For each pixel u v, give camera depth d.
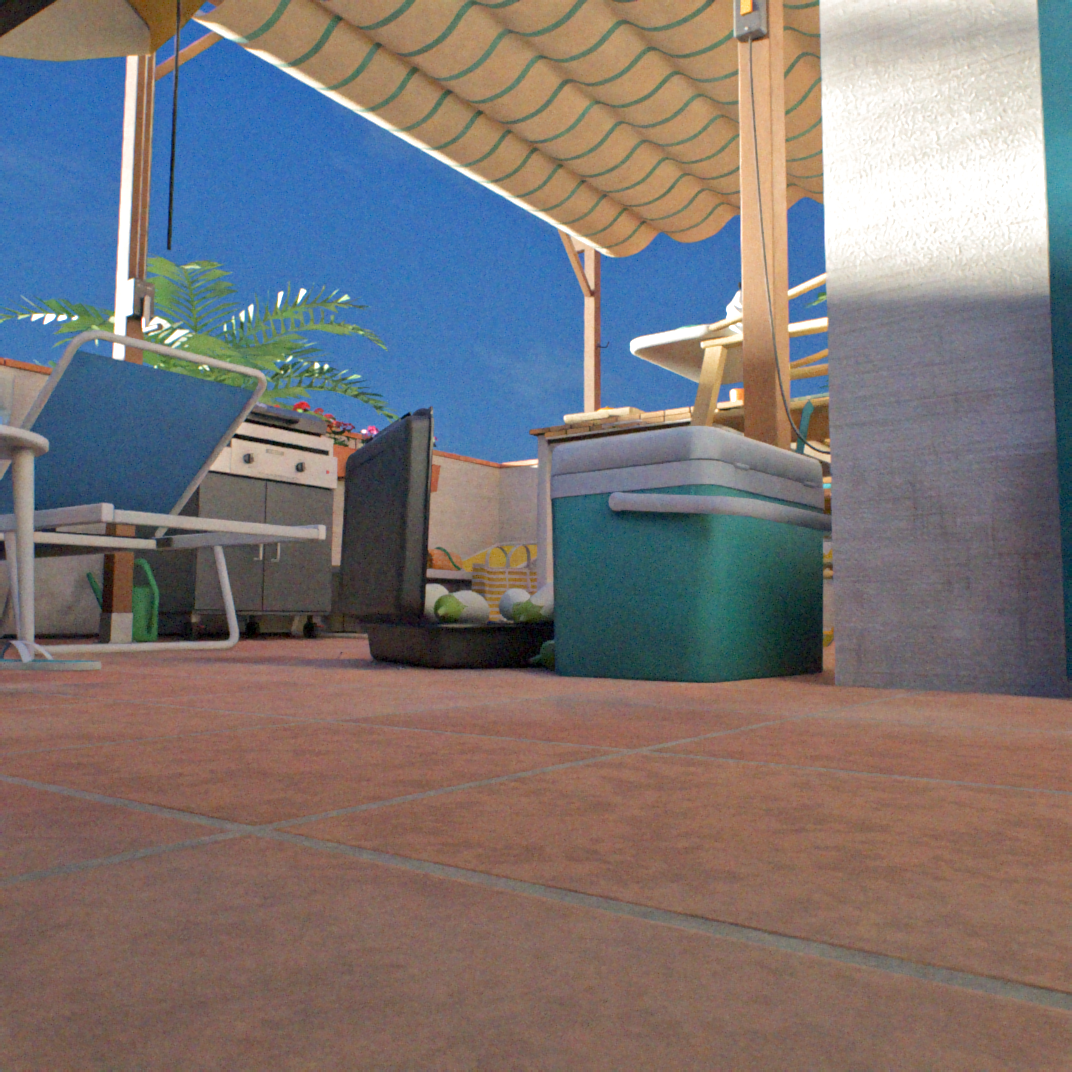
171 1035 0.196
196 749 0.623
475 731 0.732
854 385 1.292
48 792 0.467
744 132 1.937
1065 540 1.066
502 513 6.130
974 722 0.818
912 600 1.226
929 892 0.302
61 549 3.223
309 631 4.078
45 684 1.220
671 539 1.356
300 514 3.976
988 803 0.452
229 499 3.701
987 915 0.279
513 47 3.622
